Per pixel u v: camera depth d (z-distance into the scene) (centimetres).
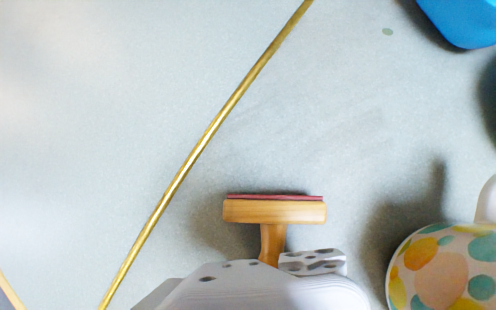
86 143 18.5
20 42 23.2
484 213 9.1
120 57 18.8
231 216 12.1
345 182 13.9
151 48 18.1
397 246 12.8
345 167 14.0
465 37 11.0
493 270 5.8
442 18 11.5
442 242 8.8
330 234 13.8
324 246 13.8
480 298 5.7
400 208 13.0
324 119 14.5
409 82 13.4
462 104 12.5
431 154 12.8
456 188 12.2
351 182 13.8
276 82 15.4
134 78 18.1
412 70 13.4
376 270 12.9
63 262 18.0
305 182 14.4
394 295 10.6
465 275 6.6
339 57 14.6
